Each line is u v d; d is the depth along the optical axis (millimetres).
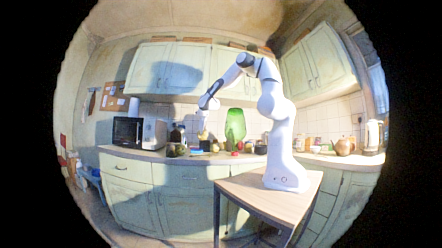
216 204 412
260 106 406
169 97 1053
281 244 136
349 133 582
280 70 1284
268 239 585
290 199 249
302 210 180
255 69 550
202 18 1252
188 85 1008
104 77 1053
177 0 876
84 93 908
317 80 747
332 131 789
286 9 907
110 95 1058
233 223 646
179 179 628
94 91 939
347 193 231
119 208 458
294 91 1062
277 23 1209
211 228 607
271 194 304
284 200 252
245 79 1145
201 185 652
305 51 831
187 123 1264
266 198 284
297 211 184
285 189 309
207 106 720
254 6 994
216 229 388
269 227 748
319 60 688
